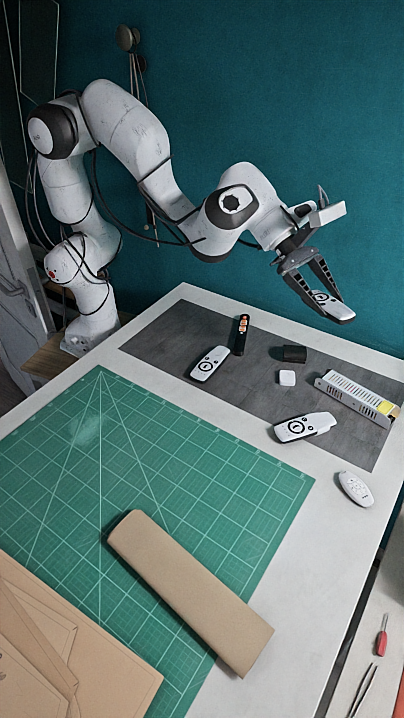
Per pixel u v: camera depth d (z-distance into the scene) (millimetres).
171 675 582
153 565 675
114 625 630
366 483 800
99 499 788
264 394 982
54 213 1026
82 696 558
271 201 830
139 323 1208
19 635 610
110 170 1354
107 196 1430
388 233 954
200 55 978
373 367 1041
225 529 737
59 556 710
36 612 633
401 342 1089
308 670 585
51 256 1041
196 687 572
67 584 676
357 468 826
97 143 918
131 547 699
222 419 930
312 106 899
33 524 755
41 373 1270
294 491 789
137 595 661
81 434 905
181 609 629
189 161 1159
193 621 617
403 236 939
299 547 713
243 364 1062
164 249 1412
